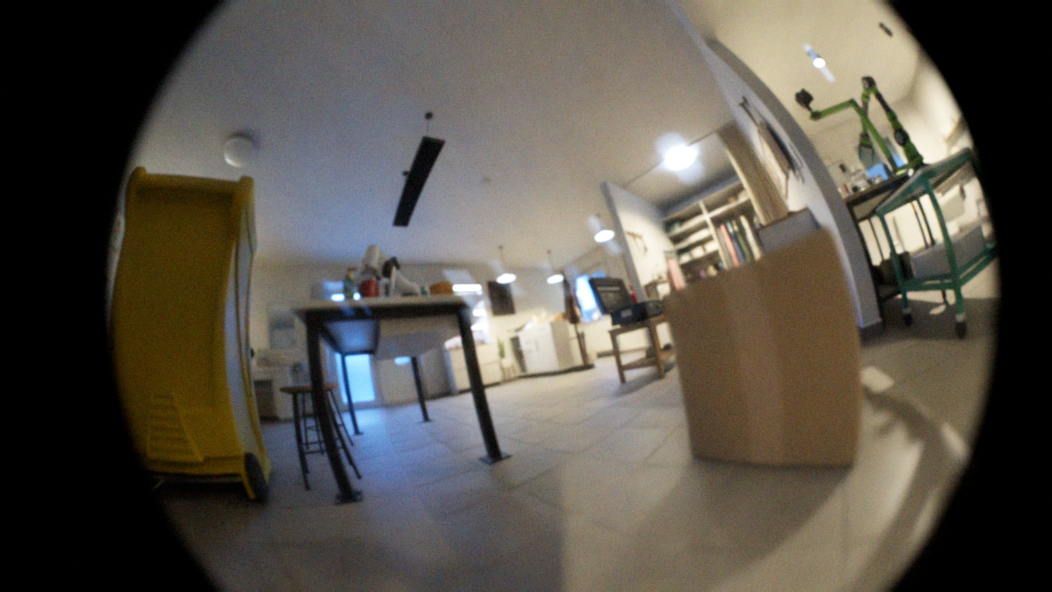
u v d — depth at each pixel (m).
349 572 0.218
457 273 5.093
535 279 6.397
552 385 3.197
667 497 0.479
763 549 0.188
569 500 0.590
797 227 1.267
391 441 1.424
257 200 1.458
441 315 1.106
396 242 3.567
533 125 2.168
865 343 0.628
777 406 0.409
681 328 0.667
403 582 0.245
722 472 0.485
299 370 2.441
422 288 1.084
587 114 2.133
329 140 1.450
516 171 2.821
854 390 0.244
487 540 0.434
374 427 1.911
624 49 1.398
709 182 3.744
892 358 0.363
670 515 0.405
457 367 4.140
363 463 0.966
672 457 0.677
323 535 0.314
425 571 0.296
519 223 4.095
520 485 0.735
